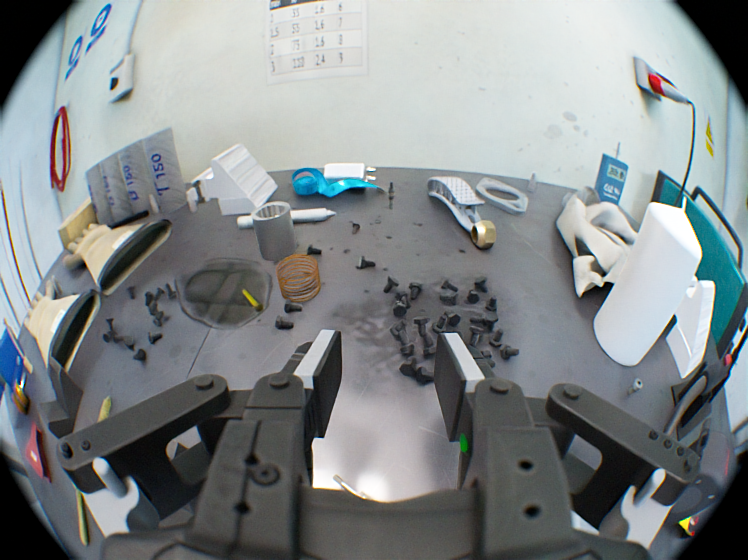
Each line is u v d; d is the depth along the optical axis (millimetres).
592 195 324
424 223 333
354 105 488
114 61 267
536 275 257
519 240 308
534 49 355
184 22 289
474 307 225
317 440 144
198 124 495
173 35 307
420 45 396
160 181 361
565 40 310
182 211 395
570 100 415
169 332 200
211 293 239
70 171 479
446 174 479
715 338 169
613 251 218
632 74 280
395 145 542
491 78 424
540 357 183
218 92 450
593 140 463
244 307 225
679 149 348
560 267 268
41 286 244
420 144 537
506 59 389
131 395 147
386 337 202
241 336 202
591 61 322
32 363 104
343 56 417
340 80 453
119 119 429
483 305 227
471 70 420
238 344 196
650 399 130
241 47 384
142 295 235
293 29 369
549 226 341
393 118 504
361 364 186
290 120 508
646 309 133
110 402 131
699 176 349
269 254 270
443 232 317
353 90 467
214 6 283
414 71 435
